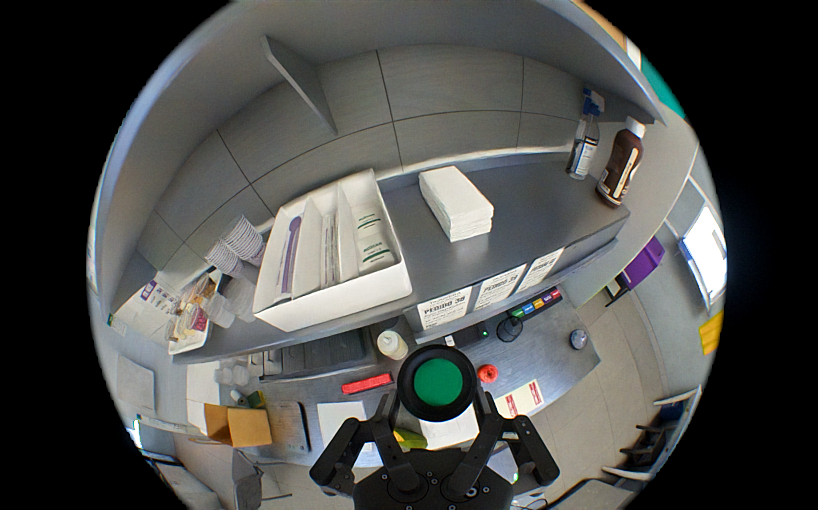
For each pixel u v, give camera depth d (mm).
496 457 417
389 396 136
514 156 359
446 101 250
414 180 367
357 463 416
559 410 918
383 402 133
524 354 541
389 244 287
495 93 238
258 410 489
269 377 619
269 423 500
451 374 132
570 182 323
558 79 184
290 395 575
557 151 366
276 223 282
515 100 249
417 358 144
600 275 444
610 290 1184
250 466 566
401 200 350
